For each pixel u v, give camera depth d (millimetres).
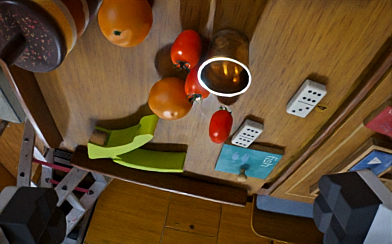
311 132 367
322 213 72
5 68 307
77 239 1975
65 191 1530
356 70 267
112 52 312
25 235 56
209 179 546
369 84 278
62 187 1542
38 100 404
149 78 338
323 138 373
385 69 256
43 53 220
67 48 225
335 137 366
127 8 216
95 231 2037
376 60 263
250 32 259
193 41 247
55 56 221
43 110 427
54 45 210
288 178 489
